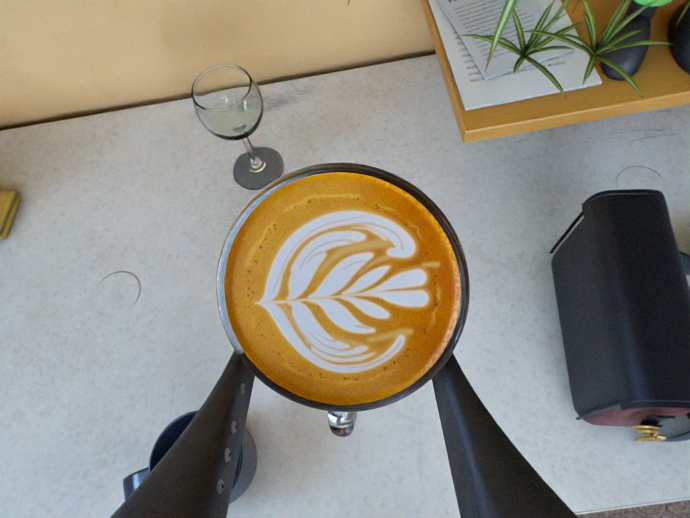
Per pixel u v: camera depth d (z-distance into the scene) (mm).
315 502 494
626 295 413
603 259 438
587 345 464
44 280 638
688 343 391
